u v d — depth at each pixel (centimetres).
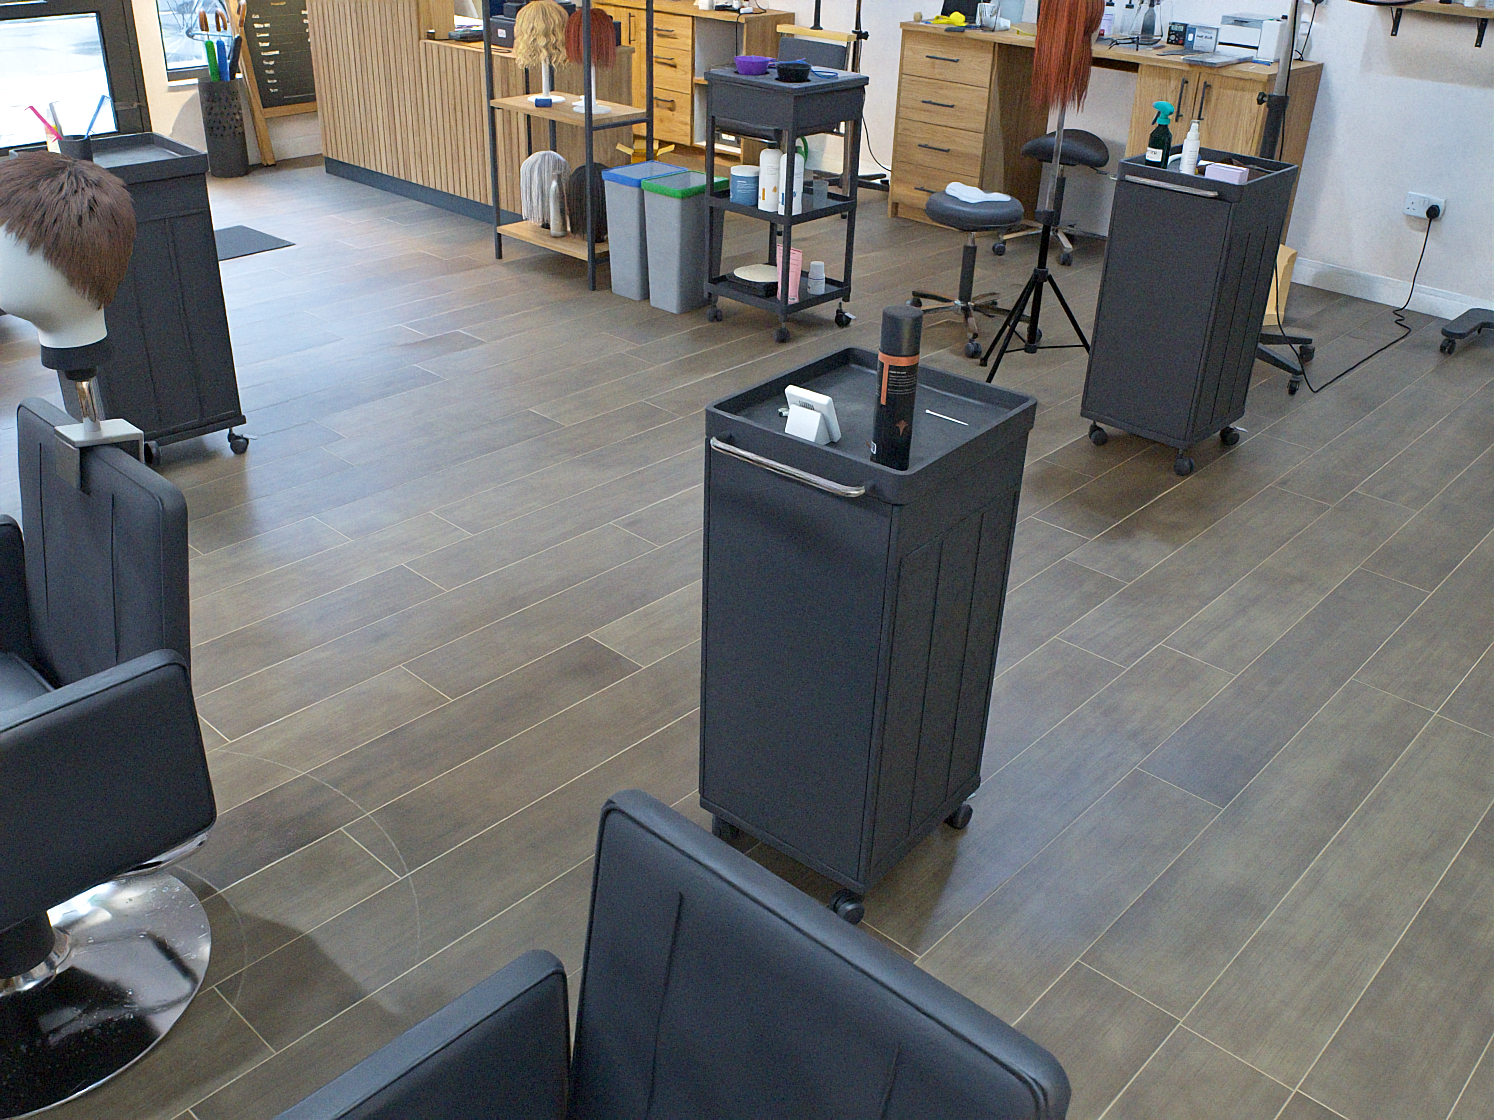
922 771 224.1
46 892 173.7
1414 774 270.0
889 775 214.0
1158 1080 201.2
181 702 179.7
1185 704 290.1
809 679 211.0
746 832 235.1
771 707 219.0
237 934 222.1
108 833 177.6
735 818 235.5
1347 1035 209.5
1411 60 517.1
